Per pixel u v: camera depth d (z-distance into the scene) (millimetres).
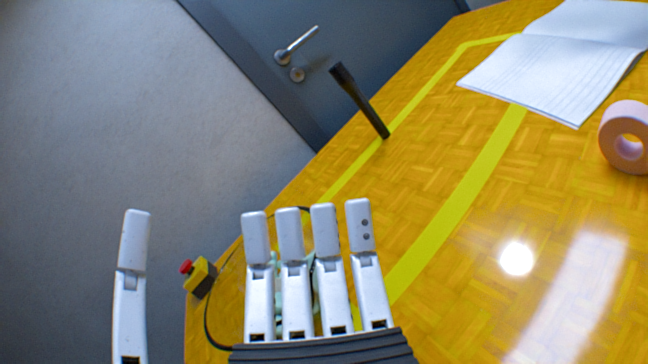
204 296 556
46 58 466
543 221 198
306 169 689
